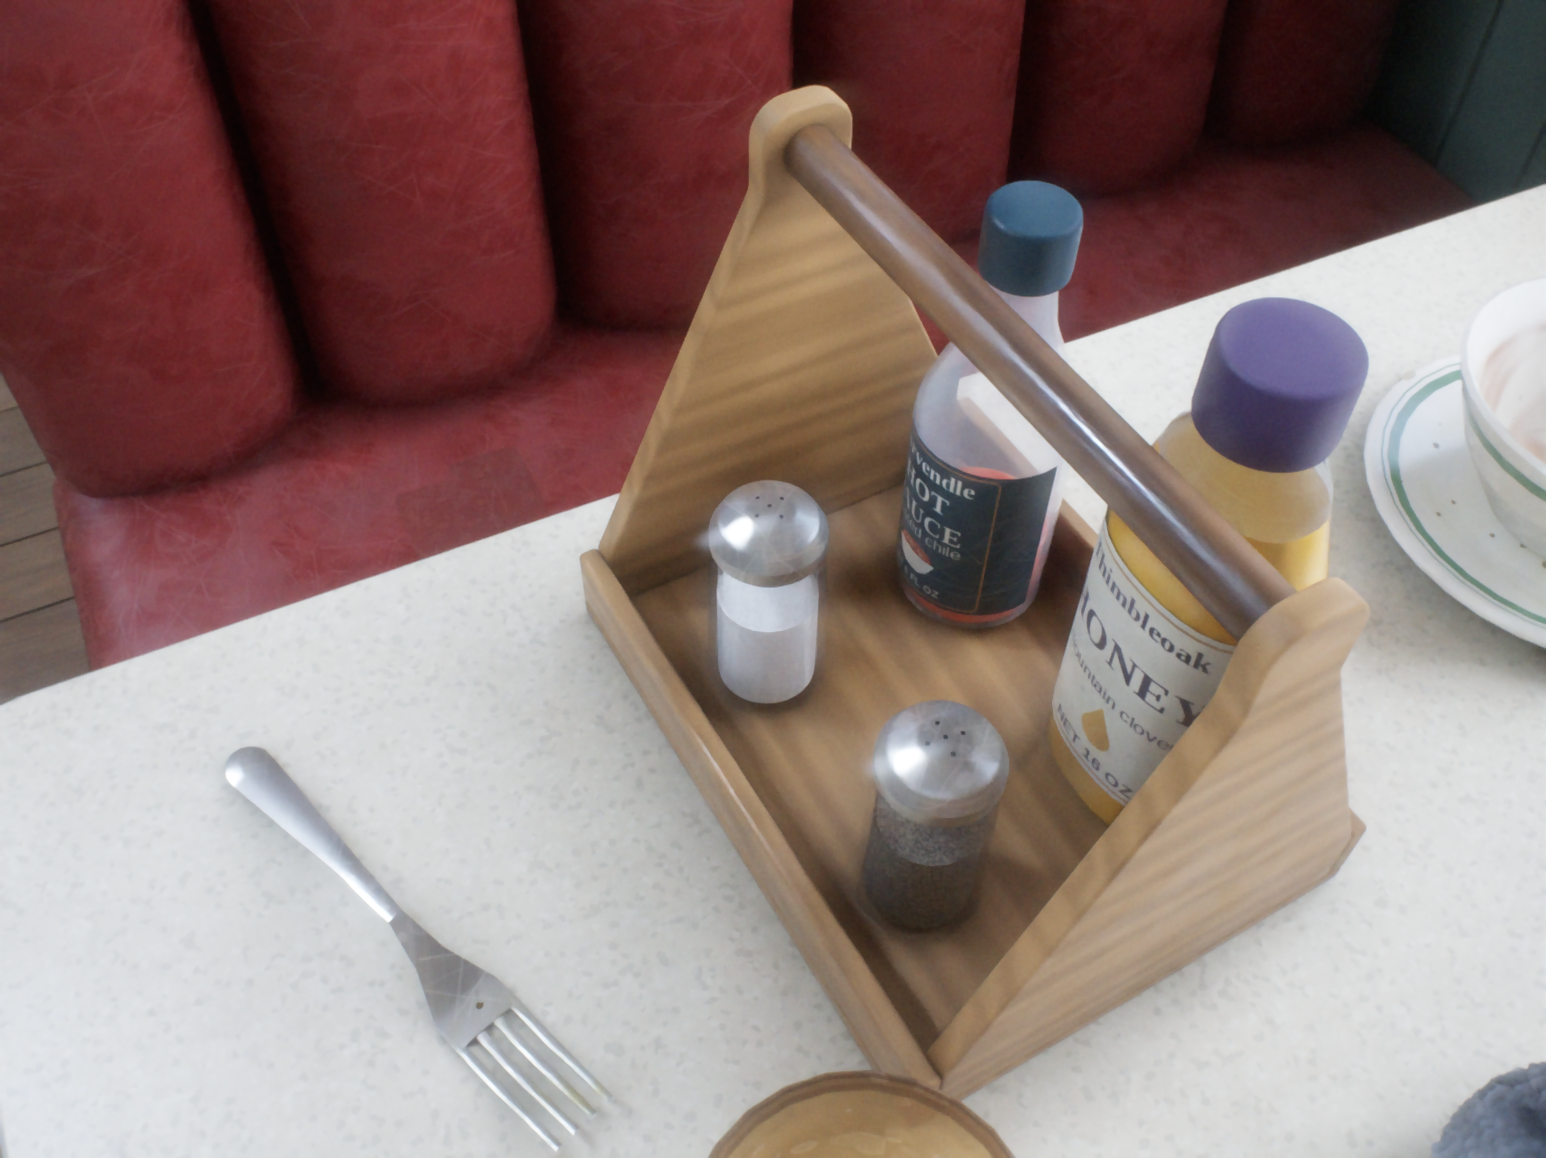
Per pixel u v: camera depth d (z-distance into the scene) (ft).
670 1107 1.453
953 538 1.660
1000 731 1.709
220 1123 1.435
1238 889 1.428
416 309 3.226
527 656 1.802
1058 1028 1.449
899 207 1.349
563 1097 1.458
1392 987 1.540
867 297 1.654
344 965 1.543
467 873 1.614
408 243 3.112
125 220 2.808
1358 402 2.105
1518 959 1.561
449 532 3.180
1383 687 1.787
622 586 1.799
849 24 3.322
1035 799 1.652
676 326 3.618
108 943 1.554
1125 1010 1.522
